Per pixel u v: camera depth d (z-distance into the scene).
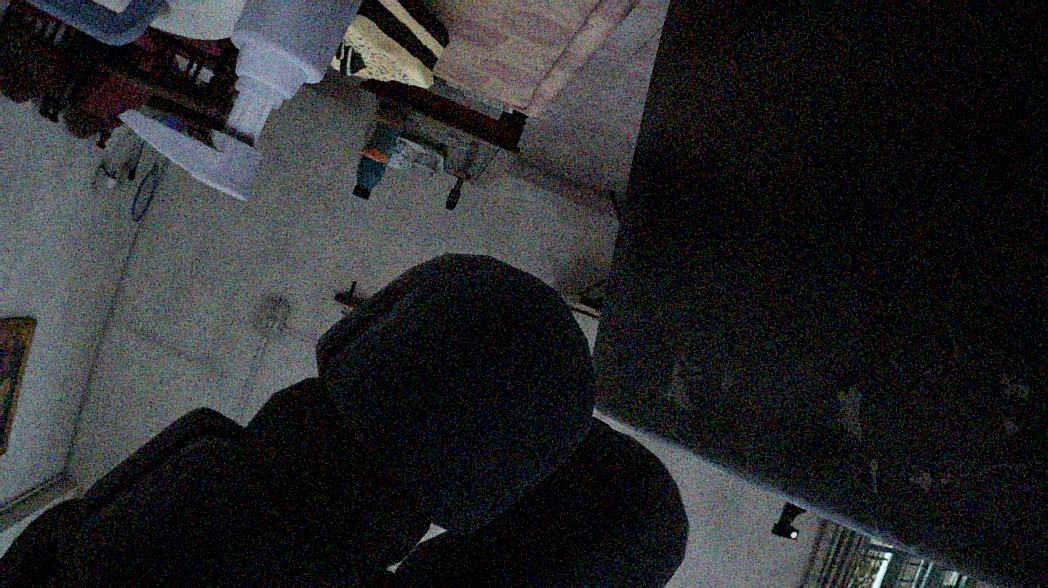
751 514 4.290
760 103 0.272
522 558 0.053
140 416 3.505
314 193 3.941
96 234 3.081
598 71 2.596
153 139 0.158
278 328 3.760
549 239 4.229
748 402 0.235
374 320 0.051
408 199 4.066
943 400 0.153
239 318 3.741
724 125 0.296
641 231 0.351
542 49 0.445
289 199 3.901
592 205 4.306
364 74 0.470
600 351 0.360
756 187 0.259
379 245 3.992
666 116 0.359
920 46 0.192
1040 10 0.149
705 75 0.328
